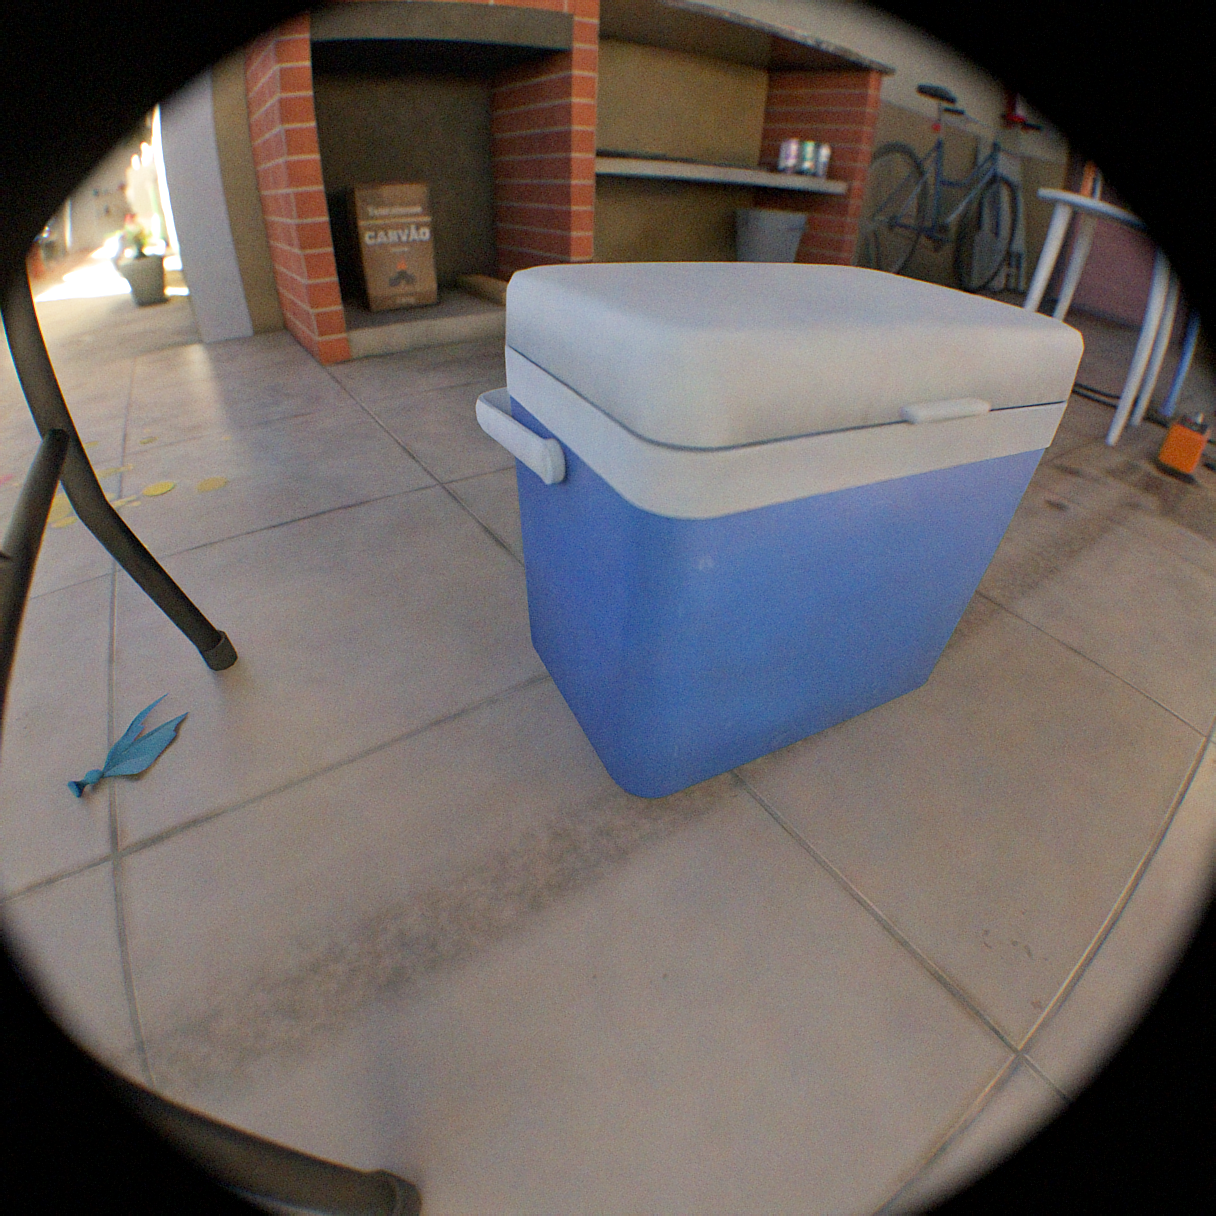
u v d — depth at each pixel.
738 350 0.250
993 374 0.330
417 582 0.681
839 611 0.406
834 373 0.277
